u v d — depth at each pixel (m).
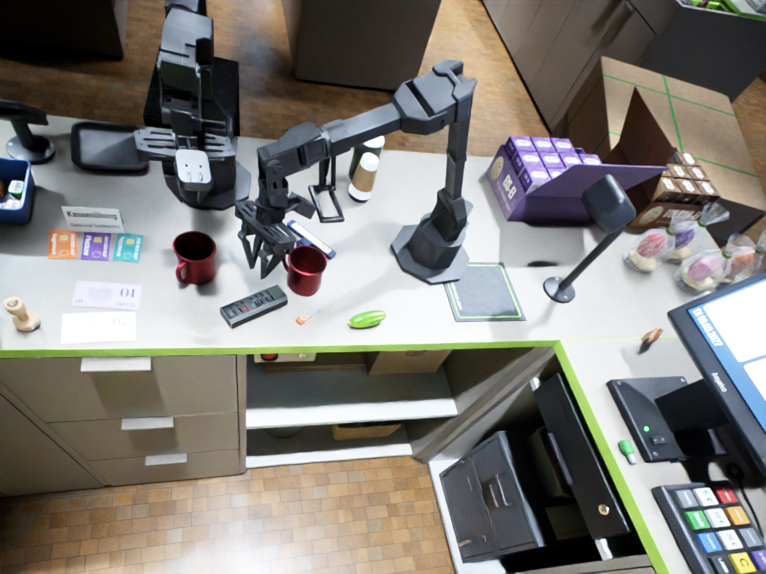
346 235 1.117
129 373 0.944
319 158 0.738
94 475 1.497
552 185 1.130
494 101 3.431
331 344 0.956
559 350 1.094
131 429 1.132
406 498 1.849
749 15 2.506
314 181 1.186
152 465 1.402
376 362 1.427
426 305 1.060
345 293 1.030
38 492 1.569
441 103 0.723
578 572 1.081
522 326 1.086
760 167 3.681
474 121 3.260
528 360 1.170
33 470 1.373
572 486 1.078
